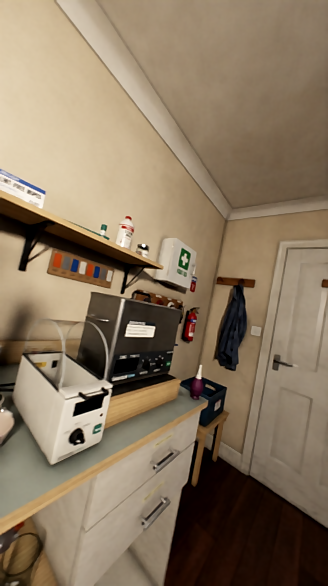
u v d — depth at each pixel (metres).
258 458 1.645
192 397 0.822
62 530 0.488
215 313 2.096
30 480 0.350
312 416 1.483
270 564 1.074
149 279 1.370
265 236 1.915
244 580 0.984
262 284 1.857
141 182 1.210
